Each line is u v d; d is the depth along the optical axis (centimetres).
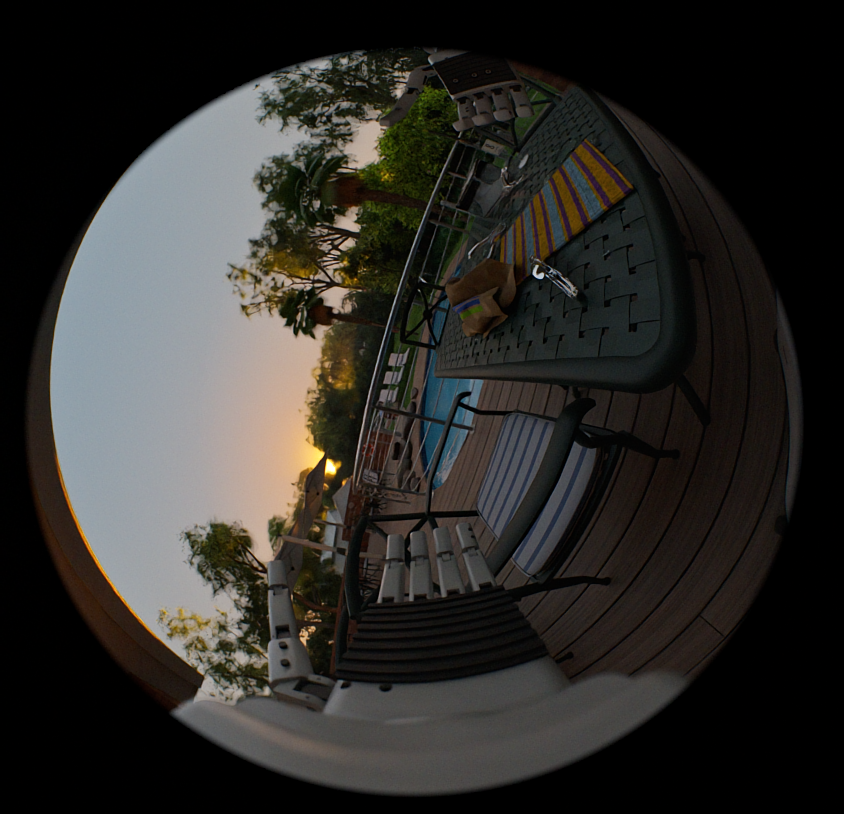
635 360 12.3
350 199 389.3
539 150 20.7
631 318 12.5
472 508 171.1
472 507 171.6
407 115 174.3
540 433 56.3
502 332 38.8
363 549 1047.2
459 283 40.9
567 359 21.0
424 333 803.4
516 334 33.2
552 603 66.4
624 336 13.5
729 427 20.8
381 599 10.8
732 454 18.8
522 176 29.0
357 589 43.9
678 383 35.4
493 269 37.4
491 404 184.2
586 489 37.9
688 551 24.6
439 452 80.5
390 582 12.4
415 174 401.1
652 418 51.2
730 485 17.7
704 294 23.8
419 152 304.6
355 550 59.0
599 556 57.1
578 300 19.4
